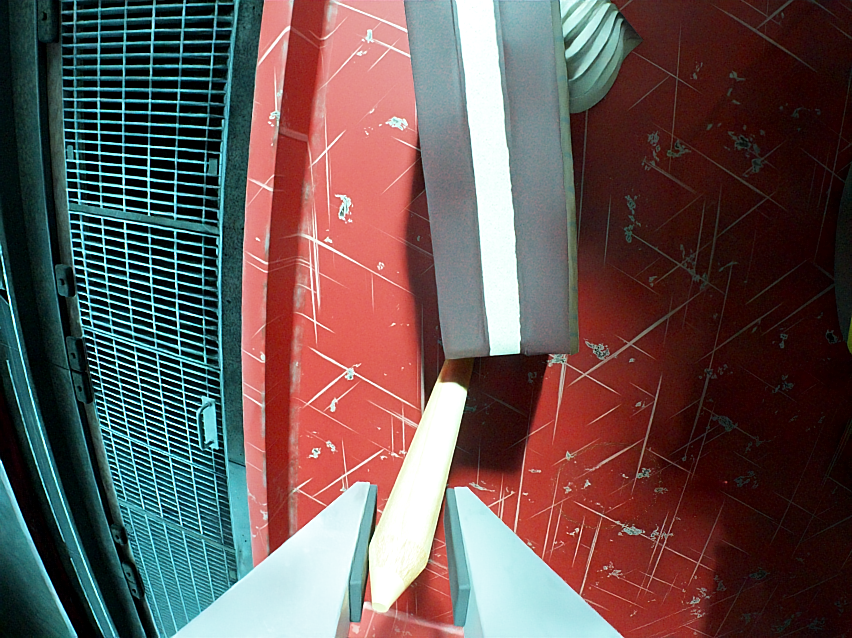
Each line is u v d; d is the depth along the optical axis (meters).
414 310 0.176
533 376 0.175
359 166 0.161
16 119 0.979
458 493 0.089
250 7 0.797
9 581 2.218
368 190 0.163
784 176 0.129
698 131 0.131
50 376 1.294
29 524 1.585
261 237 0.149
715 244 0.143
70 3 0.877
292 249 0.170
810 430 0.157
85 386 1.281
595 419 0.176
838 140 0.121
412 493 0.082
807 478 0.164
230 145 0.914
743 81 0.122
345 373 0.193
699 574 0.193
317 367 0.196
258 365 0.169
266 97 0.132
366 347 0.187
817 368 0.148
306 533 0.069
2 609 2.496
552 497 0.194
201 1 1.319
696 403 0.164
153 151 1.420
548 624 0.051
